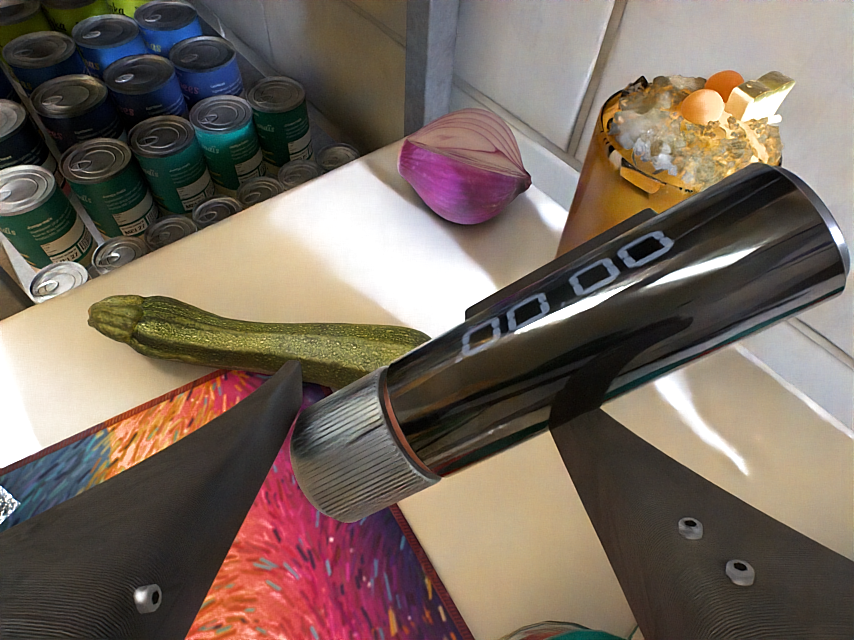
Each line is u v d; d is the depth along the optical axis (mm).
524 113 510
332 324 269
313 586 227
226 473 82
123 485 74
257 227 348
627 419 282
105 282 315
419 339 259
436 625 221
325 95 816
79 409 269
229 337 267
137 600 57
